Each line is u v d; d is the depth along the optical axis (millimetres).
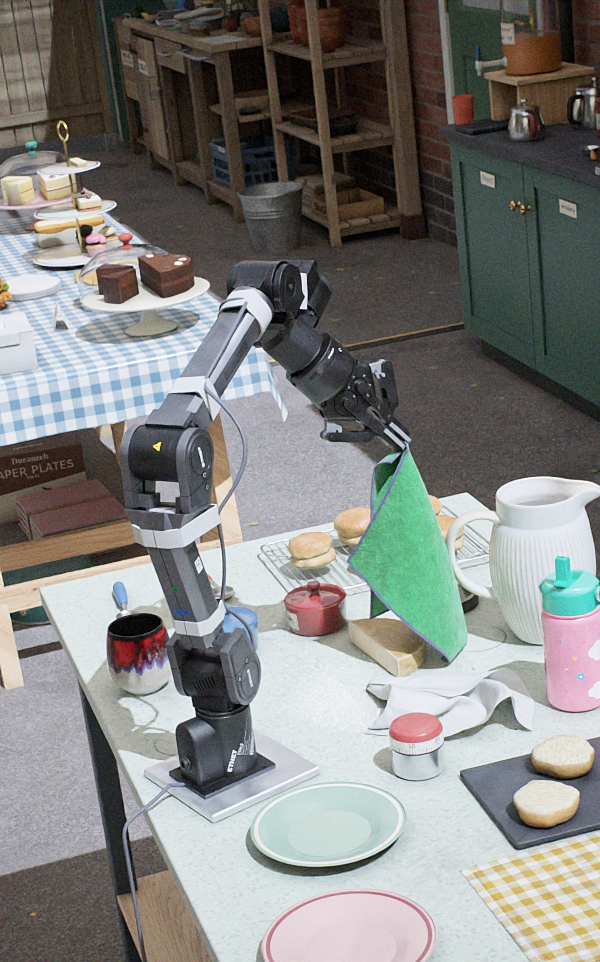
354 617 2433
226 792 2008
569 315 5274
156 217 8995
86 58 10893
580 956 1670
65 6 10759
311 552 2544
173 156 9680
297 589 2429
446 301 6837
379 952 1703
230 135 8478
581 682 2092
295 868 1865
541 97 5606
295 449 5416
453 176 5908
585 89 5458
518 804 1877
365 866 1854
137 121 11104
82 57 10884
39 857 3379
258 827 1917
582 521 2241
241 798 1992
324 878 1842
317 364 2081
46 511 4862
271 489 5112
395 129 7759
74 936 3120
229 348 1947
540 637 2276
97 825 3465
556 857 1829
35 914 3194
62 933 3133
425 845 1879
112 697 2288
